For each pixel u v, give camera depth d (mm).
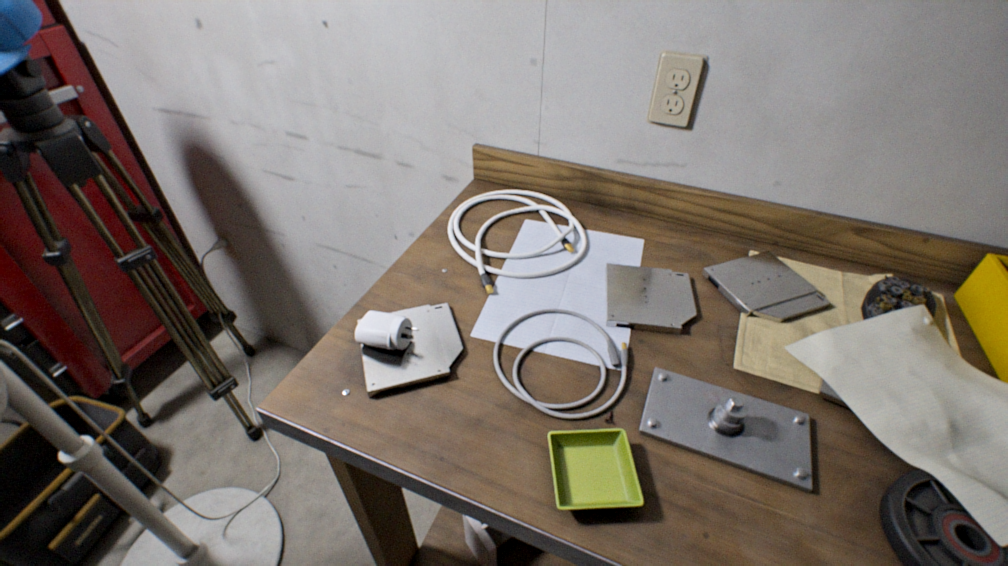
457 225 865
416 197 1129
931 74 637
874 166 727
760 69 709
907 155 702
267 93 1113
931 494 500
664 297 720
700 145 807
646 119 816
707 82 746
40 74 955
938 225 742
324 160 1173
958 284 760
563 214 881
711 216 851
